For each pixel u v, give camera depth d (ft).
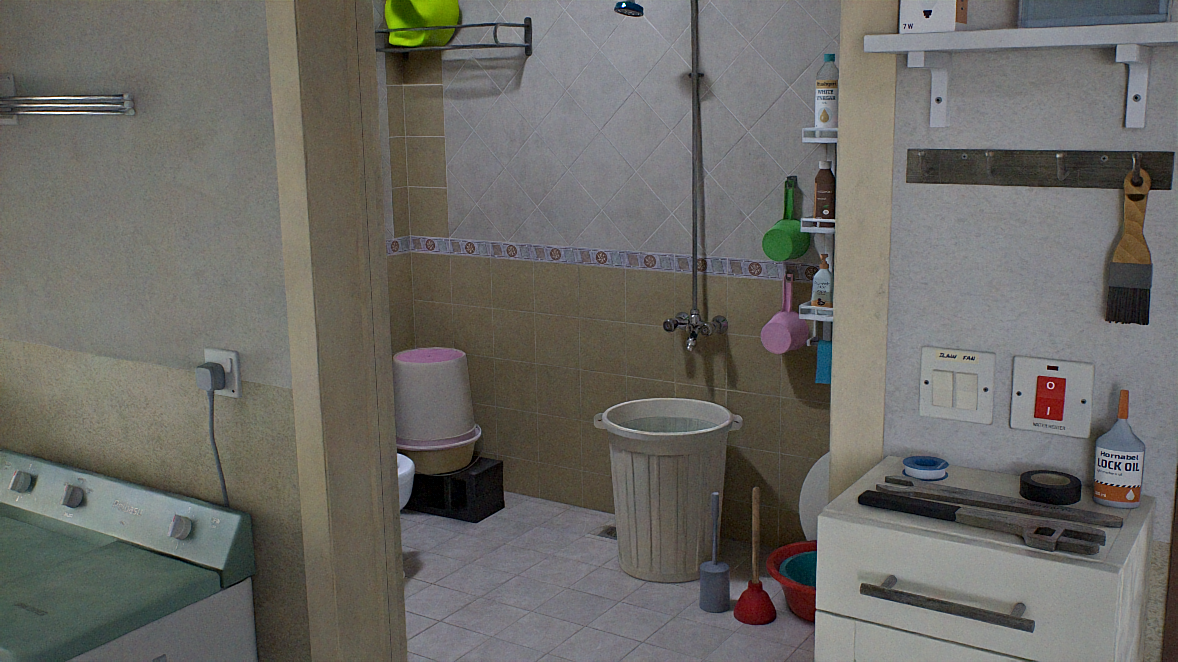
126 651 6.154
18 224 7.792
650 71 13.647
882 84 4.438
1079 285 4.198
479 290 15.638
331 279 6.428
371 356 6.694
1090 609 3.618
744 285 13.467
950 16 3.966
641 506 12.810
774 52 12.764
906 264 4.532
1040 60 4.135
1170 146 3.960
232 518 6.789
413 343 16.411
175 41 6.615
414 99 15.665
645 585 12.905
